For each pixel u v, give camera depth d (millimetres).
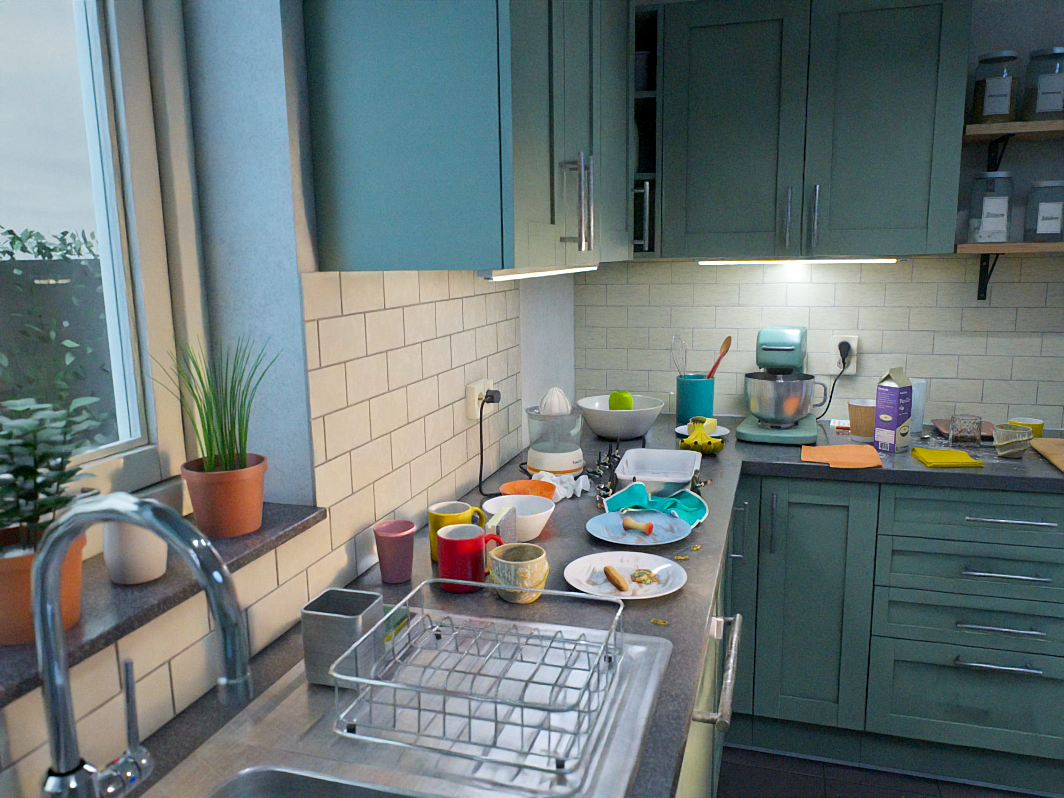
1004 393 2570
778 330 2415
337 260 1309
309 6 1247
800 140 2320
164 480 1283
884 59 2230
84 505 673
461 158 1218
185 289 1269
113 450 1196
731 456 2283
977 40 2432
